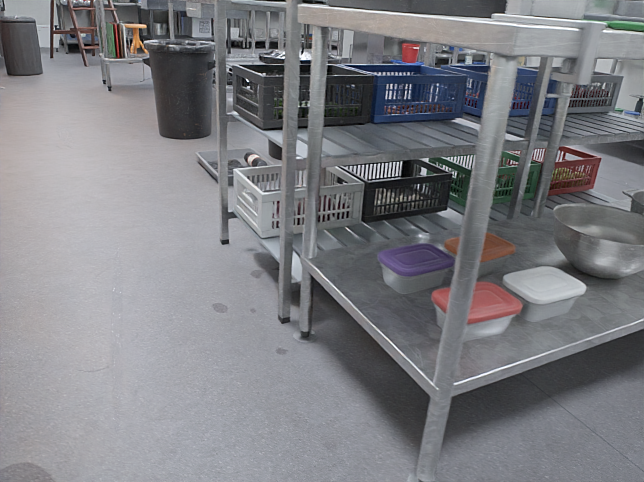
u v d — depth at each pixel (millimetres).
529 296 1167
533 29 684
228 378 1381
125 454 1132
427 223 2066
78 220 2247
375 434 1230
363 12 978
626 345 1620
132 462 1114
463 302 894
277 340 1547
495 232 1683
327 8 1095
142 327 1565
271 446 1179
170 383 1349
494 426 1274
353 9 1010
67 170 2844
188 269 1908
